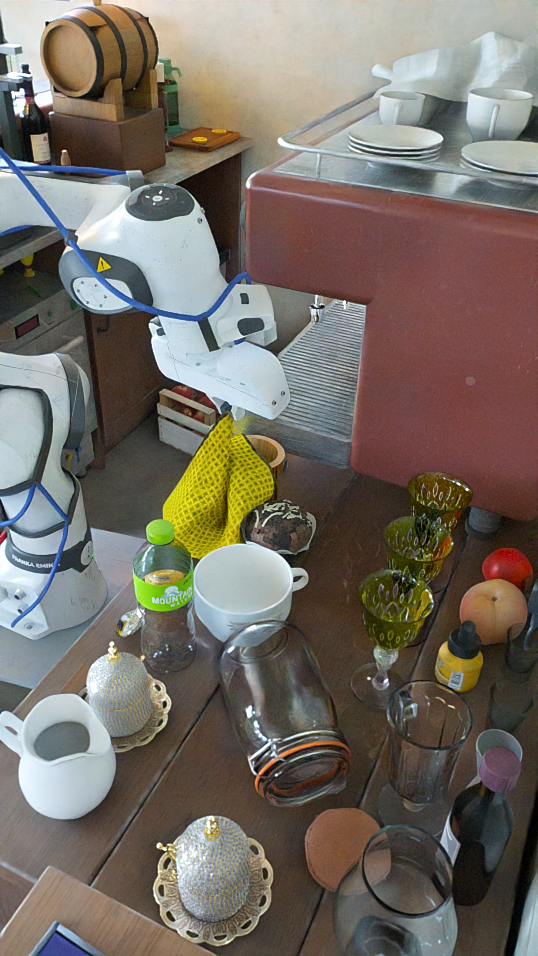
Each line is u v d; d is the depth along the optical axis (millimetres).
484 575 1020
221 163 3058
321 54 2728
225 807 769
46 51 2288
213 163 2756
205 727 843
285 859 729
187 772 799
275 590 964
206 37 2871
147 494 2628
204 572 943
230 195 3116
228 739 832
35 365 1039
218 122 3029
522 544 1102
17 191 904
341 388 1195
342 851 715
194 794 780
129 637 944
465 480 1020
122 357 2623
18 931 505
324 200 898
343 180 906
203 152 2788
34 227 2105
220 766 806
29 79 2149
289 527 1014
